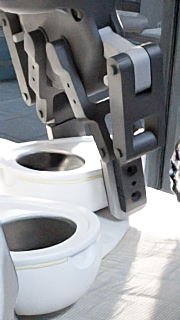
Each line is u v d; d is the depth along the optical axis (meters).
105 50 0.357
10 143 0.536
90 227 0.299
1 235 0.223
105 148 0.382
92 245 0.296
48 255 0.278
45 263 0.279
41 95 0.423
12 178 0.395
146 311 0.319
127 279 0.345
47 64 0.409
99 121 0.380
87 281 0.295
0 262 0.222
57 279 0.282
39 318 0.307
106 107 0.382
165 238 0.392
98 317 0.311
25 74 0.446
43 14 0.388
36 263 0.278
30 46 0.398
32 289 0.281
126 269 0.355
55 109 0.441
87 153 0.427
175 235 0.396
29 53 0.403
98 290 0.333
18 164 0.401
